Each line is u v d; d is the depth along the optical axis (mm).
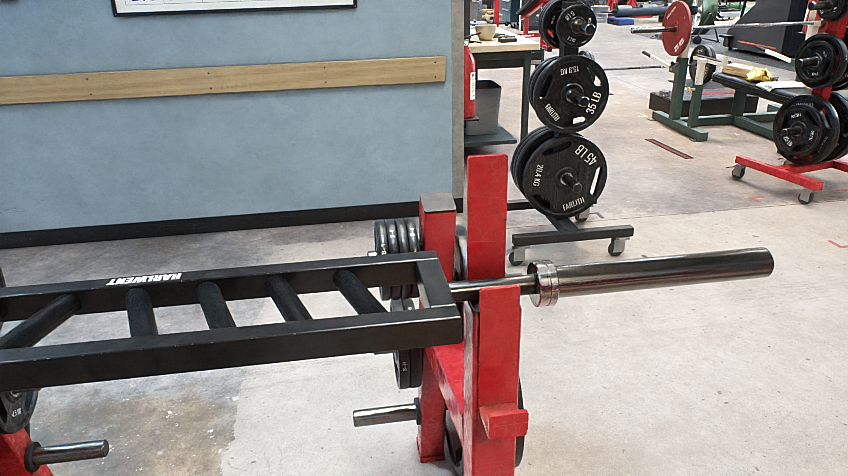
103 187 3538
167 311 2899
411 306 1646
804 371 2372
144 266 3338
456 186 3852
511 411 927
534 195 3435
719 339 2580
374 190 3786
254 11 3277
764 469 1930
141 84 3332
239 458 2027
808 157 4074
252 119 3510
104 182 3527
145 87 3341
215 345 806
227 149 3556
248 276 974
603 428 2114
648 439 2061
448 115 3668
